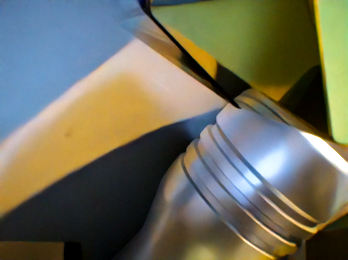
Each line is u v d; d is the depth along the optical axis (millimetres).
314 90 59
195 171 170
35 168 192
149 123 193
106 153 194
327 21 55
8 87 180
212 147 169
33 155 190
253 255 166
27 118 185
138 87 188
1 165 189
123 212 204
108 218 203
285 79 64
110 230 205
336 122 59
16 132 186
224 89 97
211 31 75
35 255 158
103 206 201
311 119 62
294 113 64
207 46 78
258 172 160
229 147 167
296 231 166
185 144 198
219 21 72
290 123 71
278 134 159
